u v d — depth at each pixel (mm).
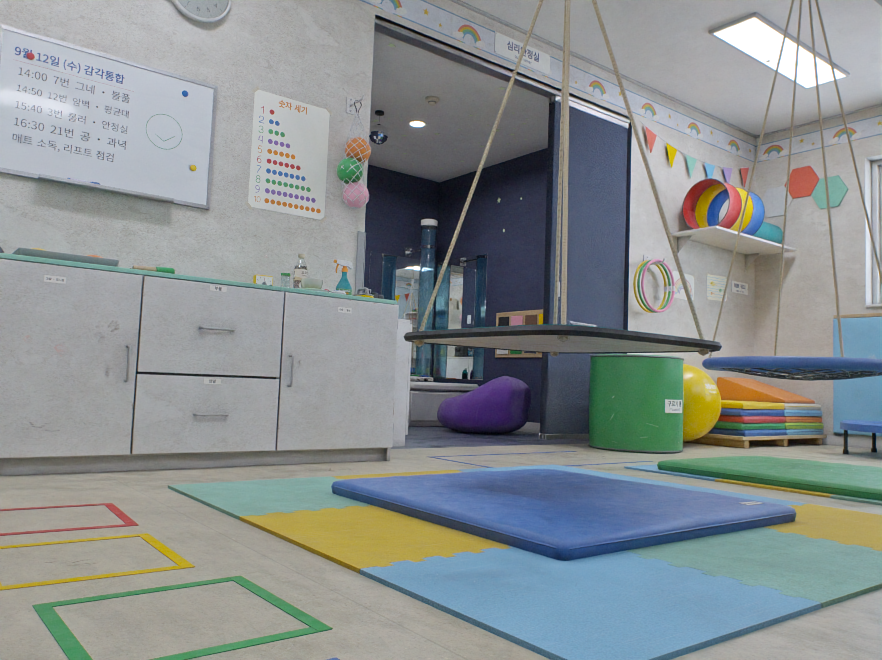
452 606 1186
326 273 3793
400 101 5236
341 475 2824
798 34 3533
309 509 2011
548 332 1787
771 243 5835
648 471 3372
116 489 2282
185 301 2822
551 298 4857
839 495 2736
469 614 1148
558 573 1423
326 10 3850
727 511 1979
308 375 3135
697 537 1826
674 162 5739
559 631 1085
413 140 6070
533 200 6202
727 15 4444
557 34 4767
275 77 3655
